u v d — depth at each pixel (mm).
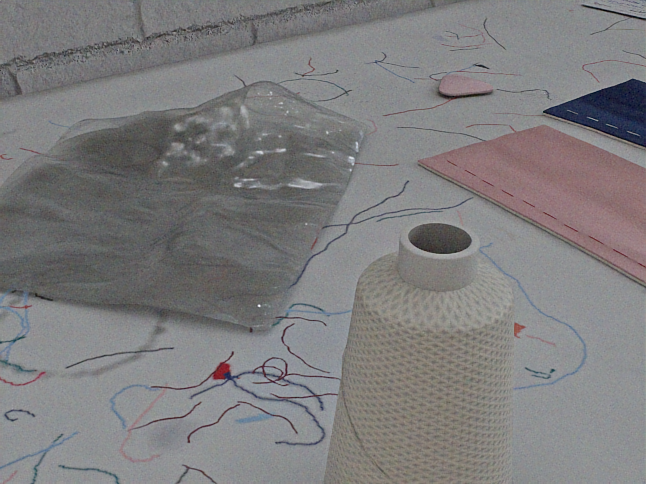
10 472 319
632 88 668
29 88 670
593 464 327
